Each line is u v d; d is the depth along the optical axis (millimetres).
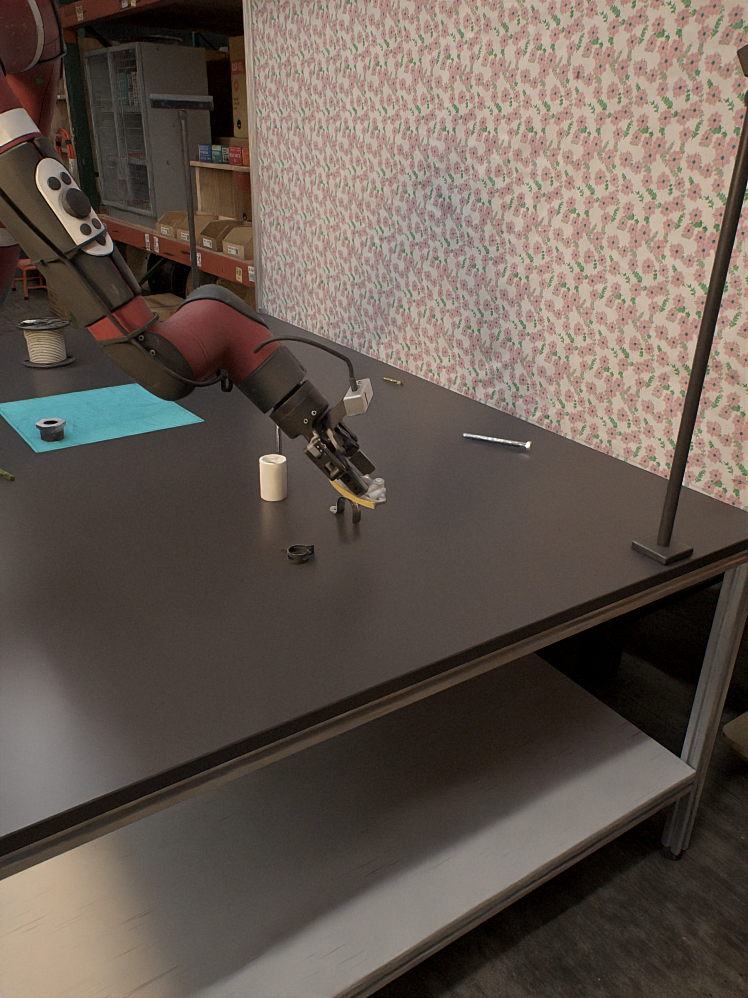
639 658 2082
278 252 2402
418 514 1219
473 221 1646
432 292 1811
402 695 888
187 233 3473
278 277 2437
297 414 1047
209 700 808
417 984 1273
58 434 1462
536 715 1520
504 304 1620
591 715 1524
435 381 1872
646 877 1467
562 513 1234
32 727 767
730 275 1198
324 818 1279
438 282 1785
